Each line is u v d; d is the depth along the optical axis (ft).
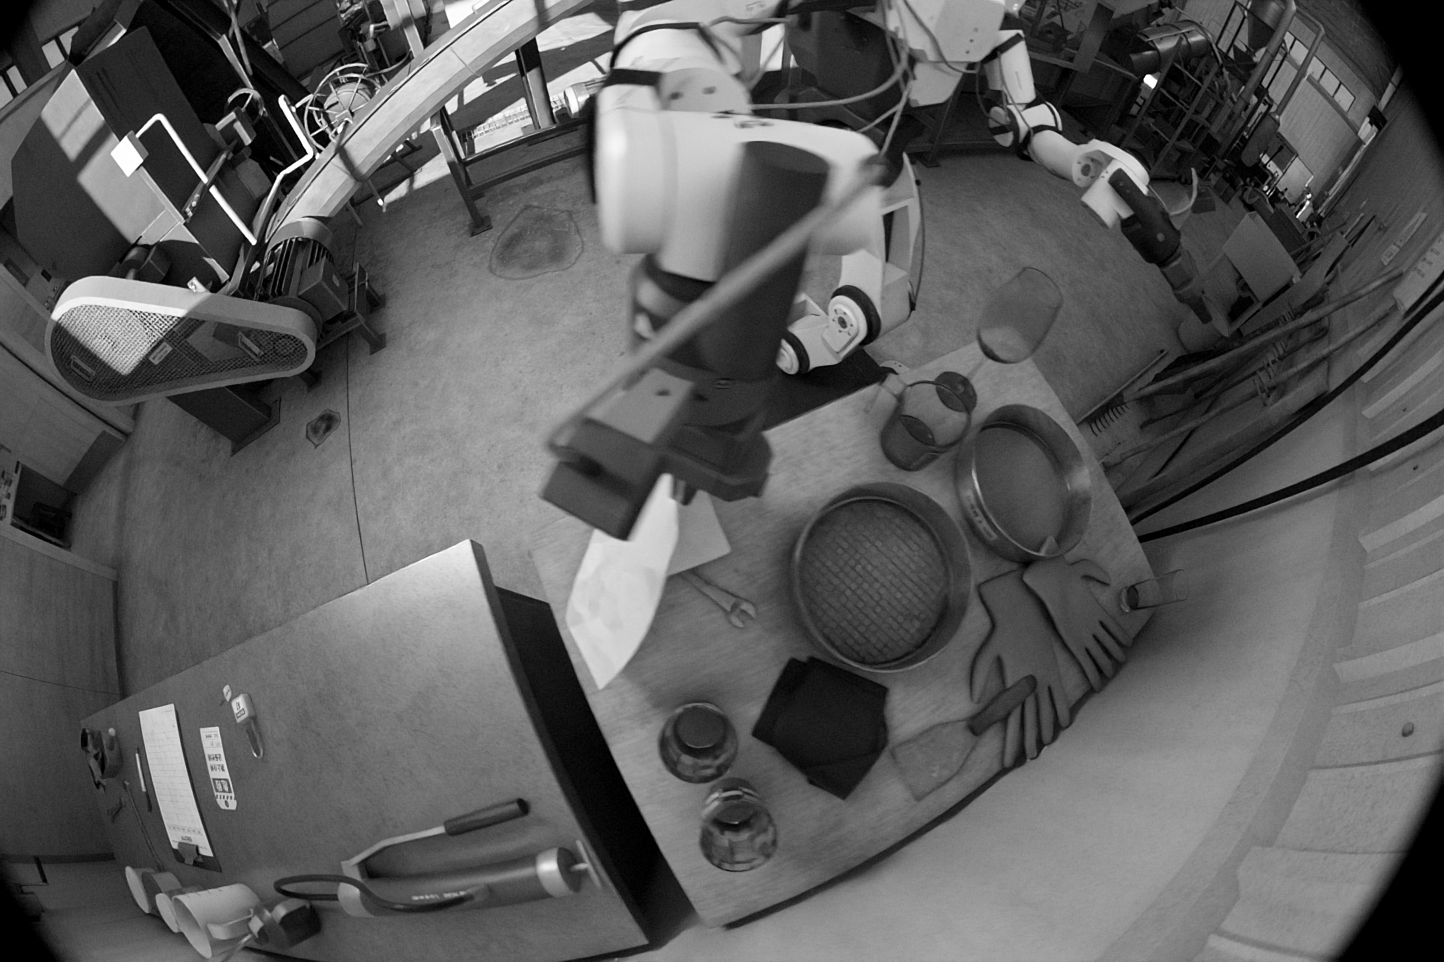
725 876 1.235
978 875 0.884
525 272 6.004
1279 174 14.541
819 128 0.550
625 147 0.476
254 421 5.014
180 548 4.445
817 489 1.779
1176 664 1.091
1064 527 1.659
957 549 1.550
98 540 4.385
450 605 1.651
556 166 7.066
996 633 1.502
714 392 0.779
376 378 5.420
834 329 3.269
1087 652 1.465
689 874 1.241
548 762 1.433
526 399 5.206
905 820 1.284
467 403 5.211
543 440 0.501
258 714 1.397
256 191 4.883
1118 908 0.410
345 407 5.267
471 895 0.971
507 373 5.353
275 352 4.100
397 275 6.185
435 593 1.667
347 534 4.597
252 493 4.805
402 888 1.048
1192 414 4.391
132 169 1.729
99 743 0.951
